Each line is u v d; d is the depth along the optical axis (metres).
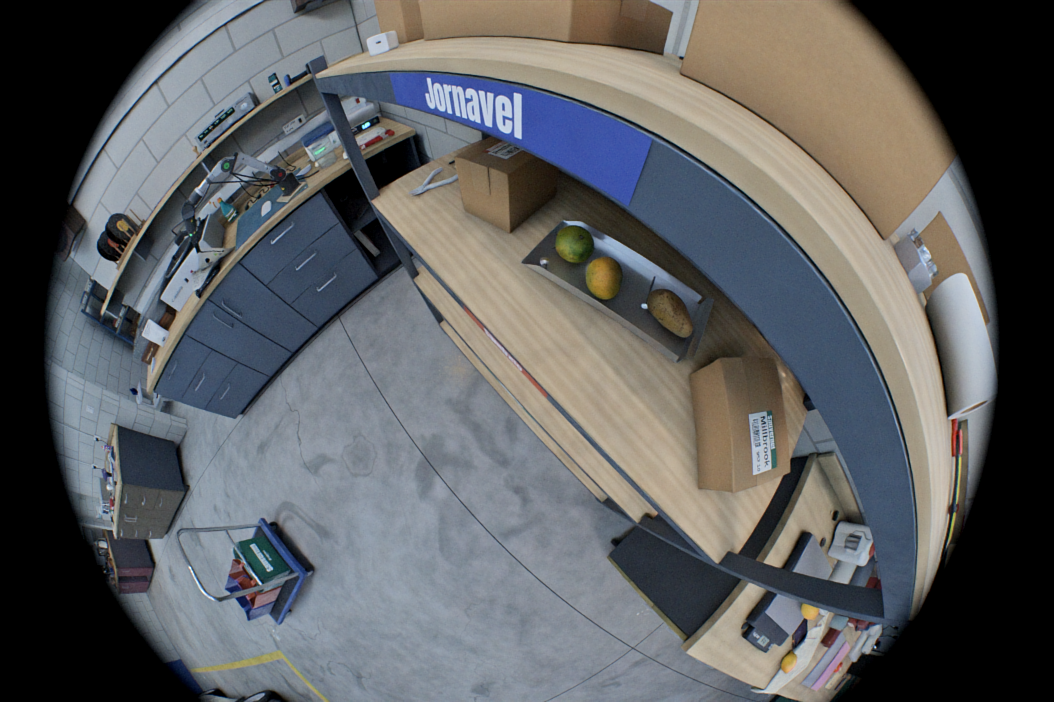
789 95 0.055
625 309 0.505
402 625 0.895
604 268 0.449
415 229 0.590
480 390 1.438
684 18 0.153
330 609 0.867
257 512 1.060
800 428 0.400
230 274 0.763
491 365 0.904
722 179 0.061
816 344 0.060
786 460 0.292
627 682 0.689
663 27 0.127
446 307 0.987
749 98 0.080
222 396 1.010
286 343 1.323
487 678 0.755
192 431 1.198
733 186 0.060
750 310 0.081
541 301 0.511
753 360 0.360
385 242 1.711
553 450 1.192
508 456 1.311
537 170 0.489
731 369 0.355
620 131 0.075
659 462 0.399
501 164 0.443
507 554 1.115
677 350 0.473
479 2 0.113
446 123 0.881
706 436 0.379
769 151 0.056
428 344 1.536
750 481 0.287
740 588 0.339
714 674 0.567
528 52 0.092
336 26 0.486
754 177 0.051
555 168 0.539
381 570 1.037
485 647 0.868
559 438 0.816
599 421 0.429
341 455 1.279
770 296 0.070
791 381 0.444
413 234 0.584
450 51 0.106
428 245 0.568
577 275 0.533
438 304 0.992
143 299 0.487
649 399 0.441
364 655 0.741
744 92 0.079
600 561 1.088
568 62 0.079
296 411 1.360
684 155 0.065
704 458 0.376
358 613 0.891
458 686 0.708
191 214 0.421
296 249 1.015
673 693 0.557
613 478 0.764
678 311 0.437
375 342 1.541
